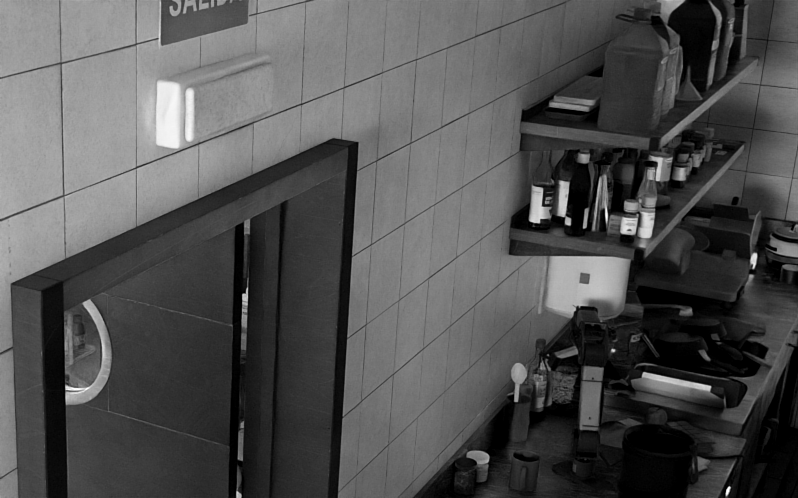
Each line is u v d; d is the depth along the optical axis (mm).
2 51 1870
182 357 3143
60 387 2055
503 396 4434
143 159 2241
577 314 4294
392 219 3267
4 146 1915
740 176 6305
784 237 5832
